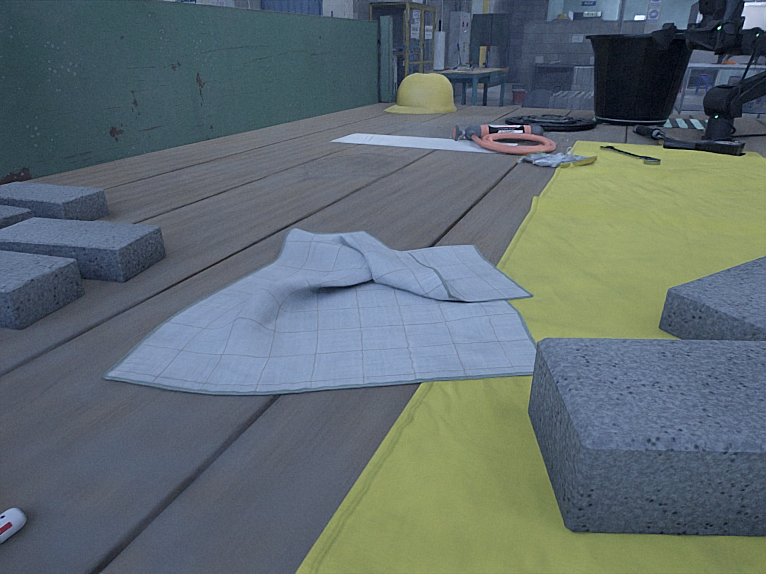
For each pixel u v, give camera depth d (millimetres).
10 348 436
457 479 300
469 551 256
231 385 384
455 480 299
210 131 1453
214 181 986
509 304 497
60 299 502
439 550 257
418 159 1183
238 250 650
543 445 311
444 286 502
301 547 261
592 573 245
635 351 310
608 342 320
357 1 7750
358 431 340
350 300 512
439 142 1374
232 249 650
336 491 294
